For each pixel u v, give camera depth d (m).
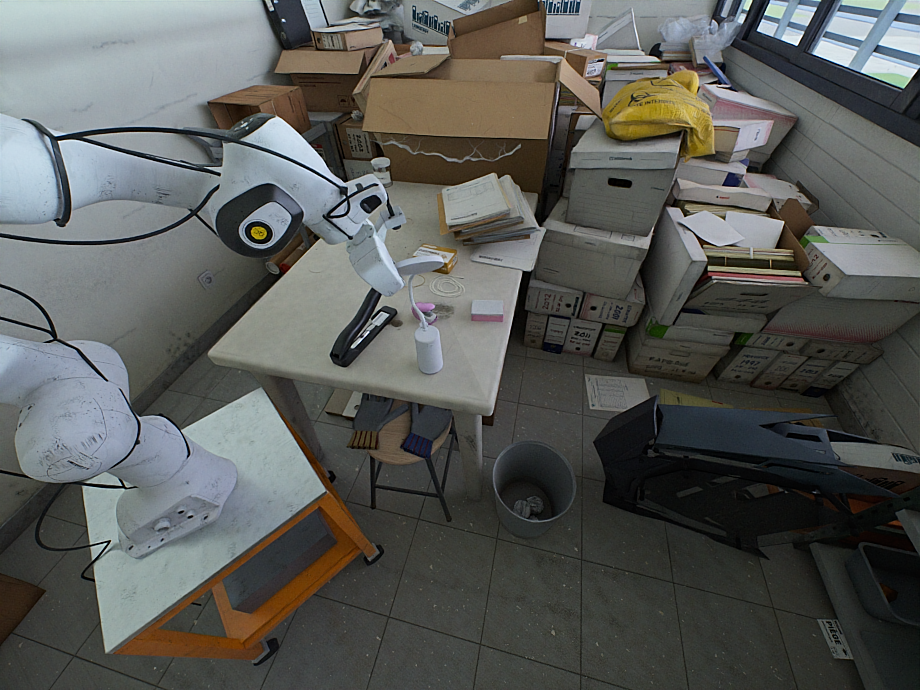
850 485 0.855
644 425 1.053
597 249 1.428
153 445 0.601
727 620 1.114
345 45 1.993
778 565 1.214
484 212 1.172
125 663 1.063
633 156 1.216
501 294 1.106
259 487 0.784
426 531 1.301
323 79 2.124
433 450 1.042
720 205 1.547
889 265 1.211
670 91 1.257
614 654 1.062
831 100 1.959
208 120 1.764
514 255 1.248
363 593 1.173
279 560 0.962
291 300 1.099
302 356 0.937
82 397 0.498
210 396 1.730
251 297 2.193
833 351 1.481
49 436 0.451
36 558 1.259
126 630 0.616
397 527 1.311
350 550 1.068
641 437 1.049
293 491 0.777
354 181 0.556
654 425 1.014
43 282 1.269
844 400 1.576
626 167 1.247
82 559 1.254
